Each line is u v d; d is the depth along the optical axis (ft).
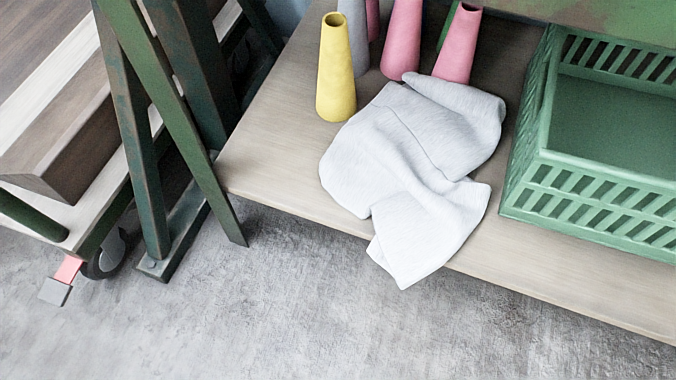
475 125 2.297
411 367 2.487
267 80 2.542
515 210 2.046
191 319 2.621
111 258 2.605
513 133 2.356
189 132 1.802
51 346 2.556
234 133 2.368
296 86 2.520
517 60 2.601
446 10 2.805
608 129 2.339
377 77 2.548
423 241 2.030
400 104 2.304
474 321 2.604
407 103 2.308
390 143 2.164
